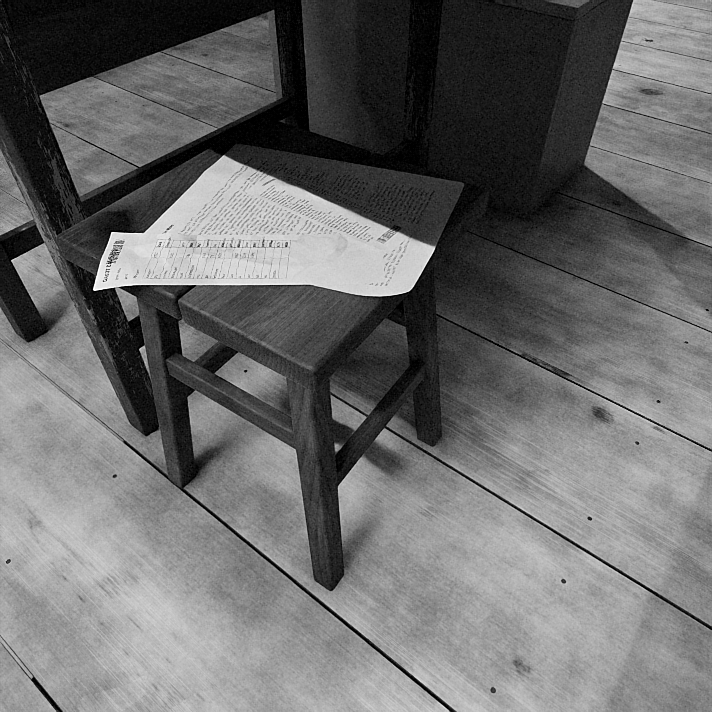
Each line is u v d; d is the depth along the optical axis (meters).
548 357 1.080
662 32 2.261
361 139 1.554
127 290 0.554
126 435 0.959
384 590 0.786
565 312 1.164
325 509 0.674
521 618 0.761
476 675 0.715
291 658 0.728
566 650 0.735
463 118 1.330
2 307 1.059
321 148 0.696
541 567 0.808
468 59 1.241
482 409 0.996
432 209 0.604
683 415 0.988
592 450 0.940
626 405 1.003
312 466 0.628
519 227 1.366
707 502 0.876
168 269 0.537
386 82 1.402
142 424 0.933
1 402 1.006
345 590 0.786
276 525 0.850
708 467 0.918
